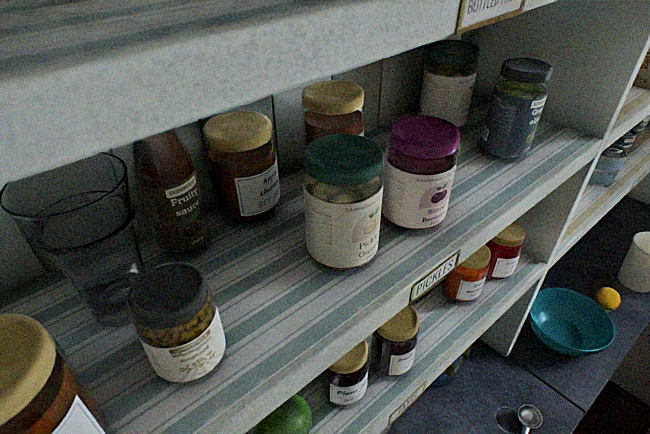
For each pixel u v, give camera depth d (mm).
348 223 388
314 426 582
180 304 296
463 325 708
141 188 398
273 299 410
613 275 1221
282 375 348
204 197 529
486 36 720
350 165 366
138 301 299
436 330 701
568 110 669
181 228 426
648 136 1204
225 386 341
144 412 325
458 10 264
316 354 363
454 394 949
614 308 1093
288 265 446
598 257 1280
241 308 402
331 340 373
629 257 1156
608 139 668
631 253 1147
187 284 310
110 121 159
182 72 168
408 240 474
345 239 400
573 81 646
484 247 706
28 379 224
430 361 657
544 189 568
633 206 1472
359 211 382
